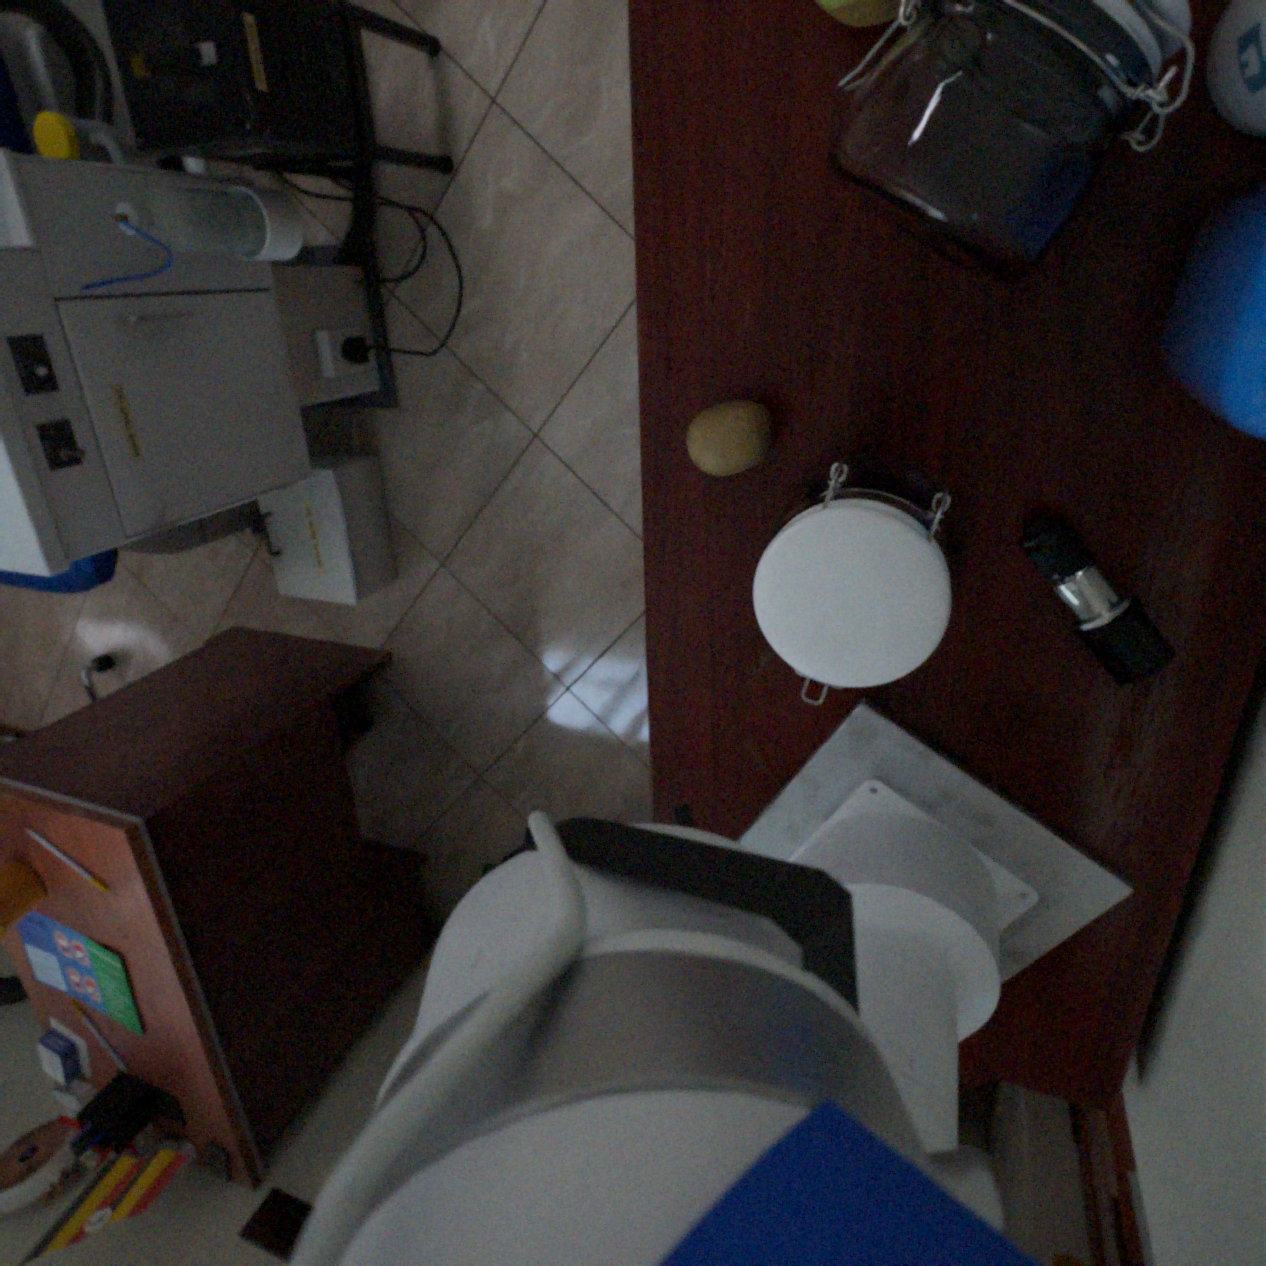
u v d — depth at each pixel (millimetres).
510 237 1441
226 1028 1599
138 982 1514
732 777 569
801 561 377
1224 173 346
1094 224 370
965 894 460
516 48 1313
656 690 565
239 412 1275
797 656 398
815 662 395
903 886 450
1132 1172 595
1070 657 449
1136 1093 567
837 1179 74
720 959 102
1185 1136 474
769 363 449
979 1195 100
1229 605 409
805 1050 91
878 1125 87
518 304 1485
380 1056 2005
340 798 1843
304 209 1576
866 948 440
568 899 106
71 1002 1658
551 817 1974
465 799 2066
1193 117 343
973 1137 1755
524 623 1770
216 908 1539
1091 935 511
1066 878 489
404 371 1634
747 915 130
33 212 962
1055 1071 563
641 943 102
